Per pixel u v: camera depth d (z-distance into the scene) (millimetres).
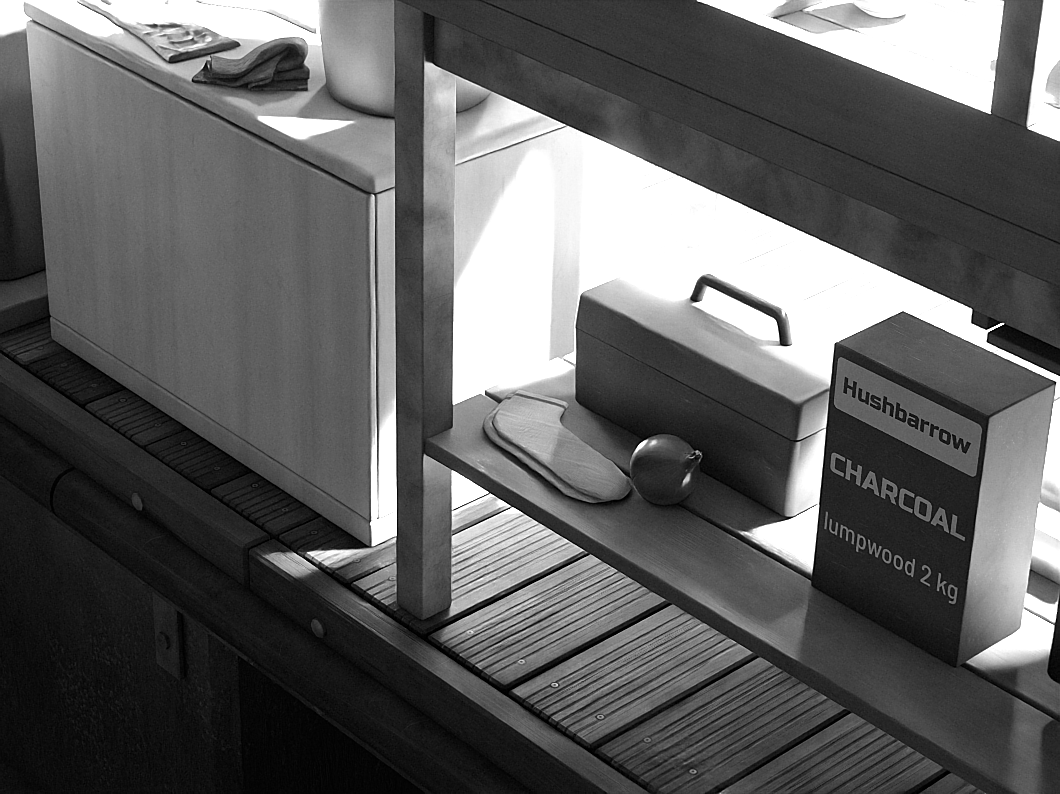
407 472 3002
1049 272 2128
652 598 3142
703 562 2745
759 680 2997
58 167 3505
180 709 3793
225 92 3162
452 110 2779
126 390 3567
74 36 3356
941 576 2554
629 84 2445
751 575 2725
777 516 2829
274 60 3170
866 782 2832
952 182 2176
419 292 2863
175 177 3282
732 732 2908
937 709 2523
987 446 2454
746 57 2314
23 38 3589
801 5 2564
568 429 2986
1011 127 2107
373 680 3087
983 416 2438
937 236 2264
